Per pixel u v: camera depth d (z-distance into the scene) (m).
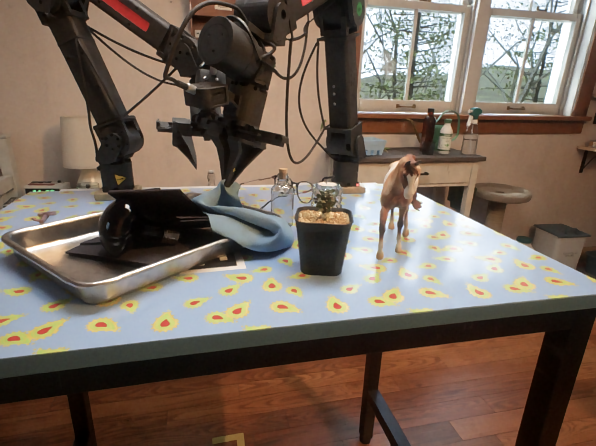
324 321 0.410
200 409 1.396
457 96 2.238
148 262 0.510
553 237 2.385
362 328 0.424
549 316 0.499
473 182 1.971
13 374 0.349
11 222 0.663
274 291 0.467
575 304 0.488
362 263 0.552
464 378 1.595
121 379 0.387
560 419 0.574
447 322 0.450
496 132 2.276
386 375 1.594
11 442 1.255
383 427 1.107
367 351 0.449
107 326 0.390
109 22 1.673
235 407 1.409
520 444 0.613
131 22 0.706
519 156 2.386
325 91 1.981
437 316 0.443
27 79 1.672
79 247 0.556
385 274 0.521
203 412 1.384
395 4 1.997
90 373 0.377
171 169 1.927
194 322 0.401
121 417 1.355
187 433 1.300
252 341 0.397
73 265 0.515
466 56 2.157
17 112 1.702
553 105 2.412
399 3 2.000
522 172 2.430
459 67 2.188
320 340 0.429
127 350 0.367
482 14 2.075
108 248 0.505
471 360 1.704
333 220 0.506
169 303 0.434
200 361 0.402
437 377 1.594
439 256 0.586
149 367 0.390
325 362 1.656
